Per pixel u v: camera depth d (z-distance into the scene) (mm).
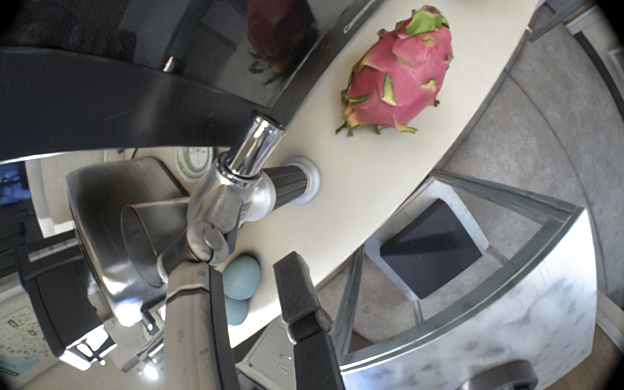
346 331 446
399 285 978
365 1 117
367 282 1201
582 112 371
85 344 150
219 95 102
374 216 210
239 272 237
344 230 225
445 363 208
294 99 176
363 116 155
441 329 214
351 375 277
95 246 136
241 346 1129
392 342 274
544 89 506
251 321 329
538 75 499
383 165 195
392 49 95
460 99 148
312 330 63
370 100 133
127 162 250
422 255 808
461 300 227
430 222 767
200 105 95
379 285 1177
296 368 51
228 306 265
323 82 194
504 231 815
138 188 231
